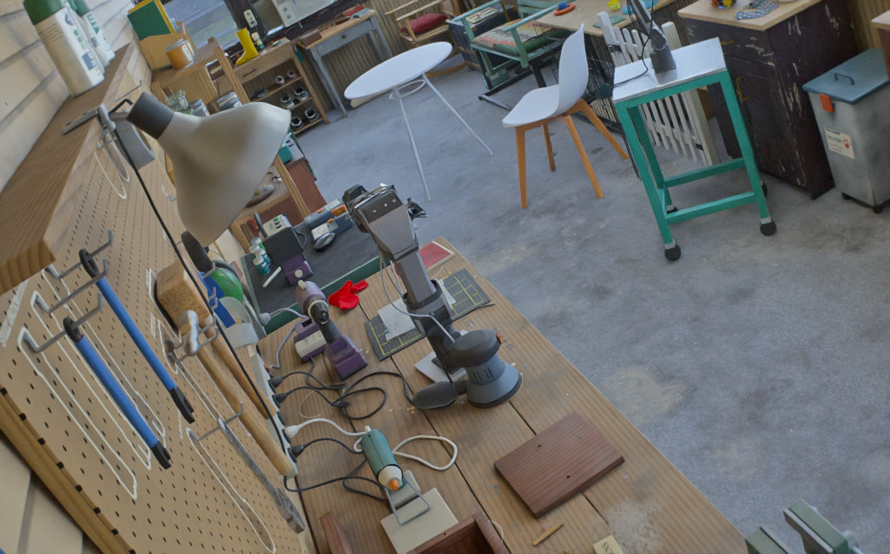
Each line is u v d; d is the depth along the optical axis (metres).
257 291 2.746
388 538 1.563
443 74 7.560
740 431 2.665
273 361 2.342
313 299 2.004
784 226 3.501
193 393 1.242
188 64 3.451
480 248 4.501
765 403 2.717
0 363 0.623
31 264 0.585
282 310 2.402
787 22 3.230
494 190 5.045
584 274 3.864
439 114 6.711
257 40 7.706
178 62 3.432
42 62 1.509
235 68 7.545
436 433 1.922
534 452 1.578
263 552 1.110
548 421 1.659
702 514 1.303
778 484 2.414
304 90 7.826
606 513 1.395
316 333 2.281
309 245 2.885
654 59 3.339
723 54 3.461
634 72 3.471
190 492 0.948
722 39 3.532
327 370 2.182
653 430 2.849
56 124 1.216
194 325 1.257
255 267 2.930
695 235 3.742
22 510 0.585
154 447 0.760
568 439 1.569
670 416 2.870
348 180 6.292
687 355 3.096
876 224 3.225
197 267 1.745
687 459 2.669
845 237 3.251
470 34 6.316
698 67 3.239
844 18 3.309
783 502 2.350
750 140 3.775
